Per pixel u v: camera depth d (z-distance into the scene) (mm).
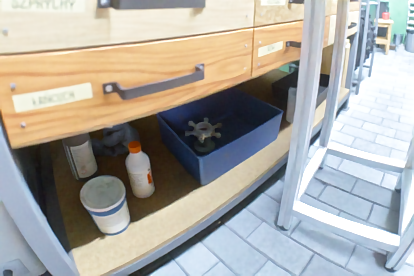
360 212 547
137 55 322
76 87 249
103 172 520
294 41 651
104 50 282
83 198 320
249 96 942
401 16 3255
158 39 364
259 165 661
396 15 3311
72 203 372
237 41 493
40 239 163
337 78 769
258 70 559
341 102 1190
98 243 289
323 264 374
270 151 739
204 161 540
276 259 402
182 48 386
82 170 456
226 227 513
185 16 388
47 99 217
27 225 156
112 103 289
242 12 499
